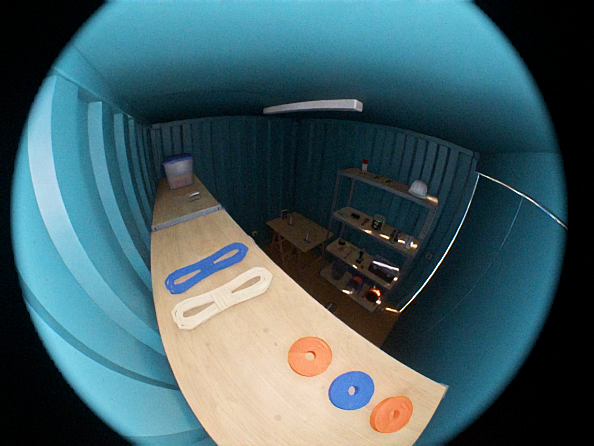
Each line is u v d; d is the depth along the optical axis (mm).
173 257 503
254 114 1921
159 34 96
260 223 3117
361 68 328
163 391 101
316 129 2435
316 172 2690
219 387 177
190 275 447
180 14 71
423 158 1360
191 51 209
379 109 837
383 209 1976
